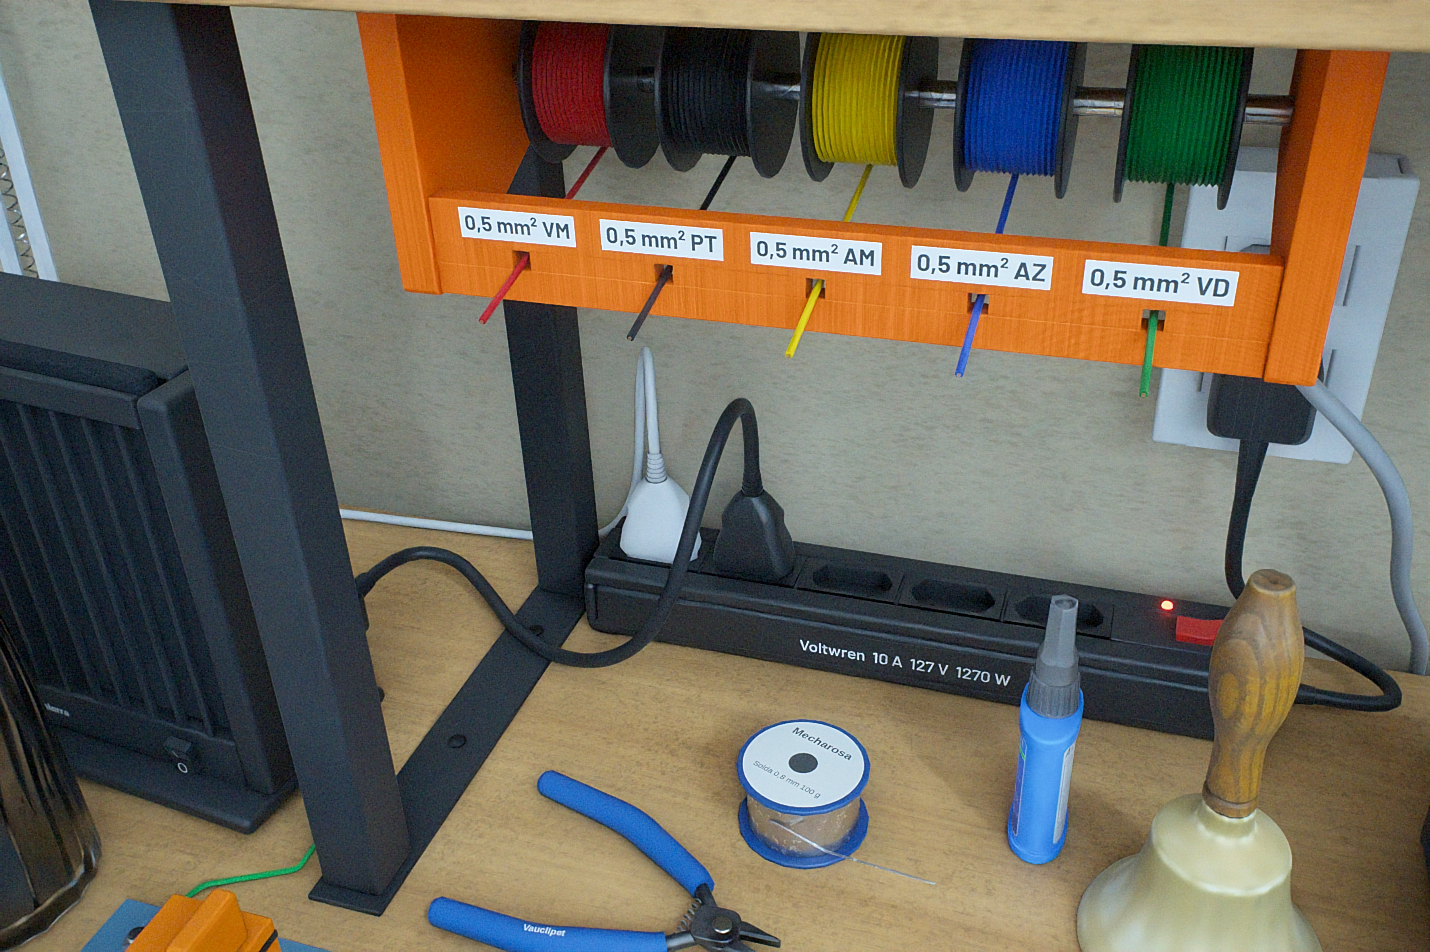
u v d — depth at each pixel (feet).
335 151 2.145
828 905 1.636
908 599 1.953
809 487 2.187
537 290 1.292
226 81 1.190
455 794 1.806
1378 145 1.669
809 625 1.960
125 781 1.812
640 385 2.090
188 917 1.363
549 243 1.259
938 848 1.708
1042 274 1.126
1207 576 2.043
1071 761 1.626
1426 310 1.750
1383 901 1.618
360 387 2.376
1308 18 0.826
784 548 1.990
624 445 2.260
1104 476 2.012
